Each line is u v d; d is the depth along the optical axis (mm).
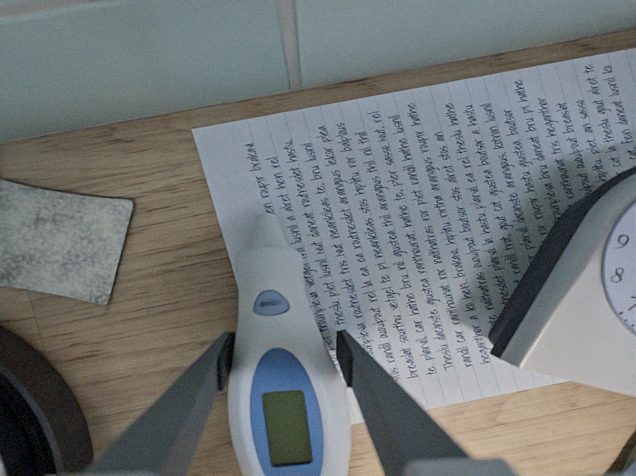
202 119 179
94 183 178
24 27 105
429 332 180
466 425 181
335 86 181
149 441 86
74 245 173
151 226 179
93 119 168
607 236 137
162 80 147
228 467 179
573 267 139
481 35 159
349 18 130
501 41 168
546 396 182
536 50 183
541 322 140
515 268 181
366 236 180
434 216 181
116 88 146
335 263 180
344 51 151
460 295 181
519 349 142
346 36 141
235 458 179
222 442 179
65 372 178
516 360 141
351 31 138
